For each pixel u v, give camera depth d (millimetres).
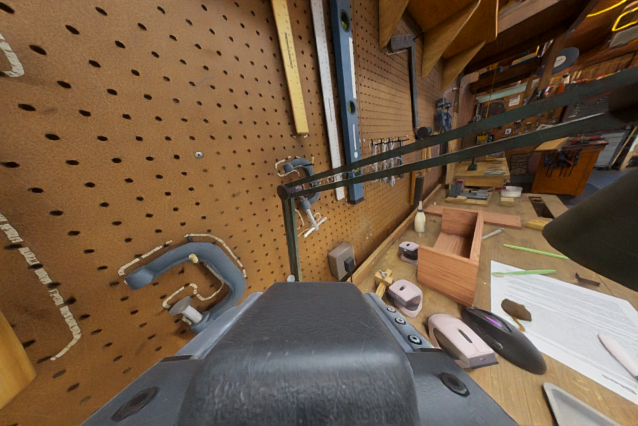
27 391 186
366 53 507
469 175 1783
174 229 234
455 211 715
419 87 872
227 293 295
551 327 400
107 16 186
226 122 265
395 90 677
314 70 375
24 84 163
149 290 226
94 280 196
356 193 501
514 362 343
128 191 203
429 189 1403
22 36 162
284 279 381
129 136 199
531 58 1927
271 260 350
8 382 153
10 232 166
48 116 170
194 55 231
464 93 2066
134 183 205
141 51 201
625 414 301
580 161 2532
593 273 523
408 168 144
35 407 191
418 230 839
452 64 1117
